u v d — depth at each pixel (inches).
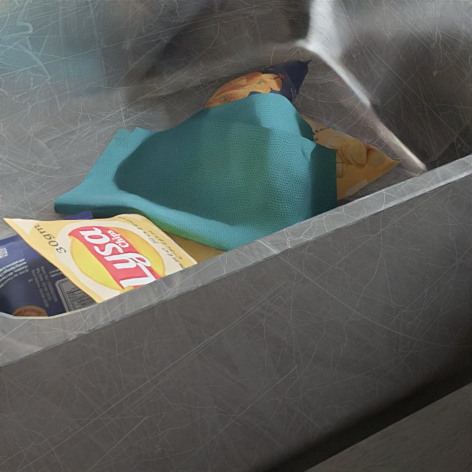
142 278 19.71
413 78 26.49
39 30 25.69
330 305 15.43
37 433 13.36
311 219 16.81
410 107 27.15
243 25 29.98
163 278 15.58
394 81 27.49
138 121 28.36
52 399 13.79
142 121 28.38
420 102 26.57
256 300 15.41
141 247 20.71
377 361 14.66
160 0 27.27
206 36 29.43
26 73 26.57
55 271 21.40
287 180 23.50
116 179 26.23
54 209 24.86
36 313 20.64
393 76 27.45
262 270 15.90
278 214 23.42
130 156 27.00
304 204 23.49
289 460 13.55
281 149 23.53
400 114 27.79
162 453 13.25
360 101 29.37
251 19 29.97
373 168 25.11
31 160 26.79
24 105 27.42
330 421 13.81
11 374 14.06
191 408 13.82
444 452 23.20
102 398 13.85
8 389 13.87
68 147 27.30
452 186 17.76
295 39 31.04
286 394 14.11
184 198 24.70
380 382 14.37
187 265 21.31
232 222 23.88
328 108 29.39
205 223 23.84
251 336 14.86
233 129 24.17
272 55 31.07
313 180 23.79
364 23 27.99
